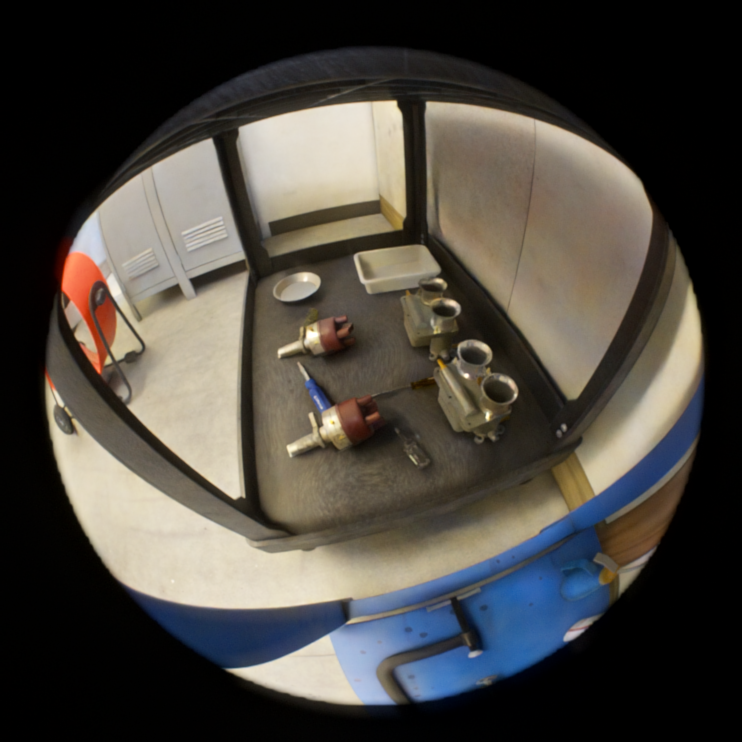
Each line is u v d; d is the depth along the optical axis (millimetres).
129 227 902
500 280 756
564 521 465
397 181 1268
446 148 746
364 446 614
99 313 729
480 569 438
